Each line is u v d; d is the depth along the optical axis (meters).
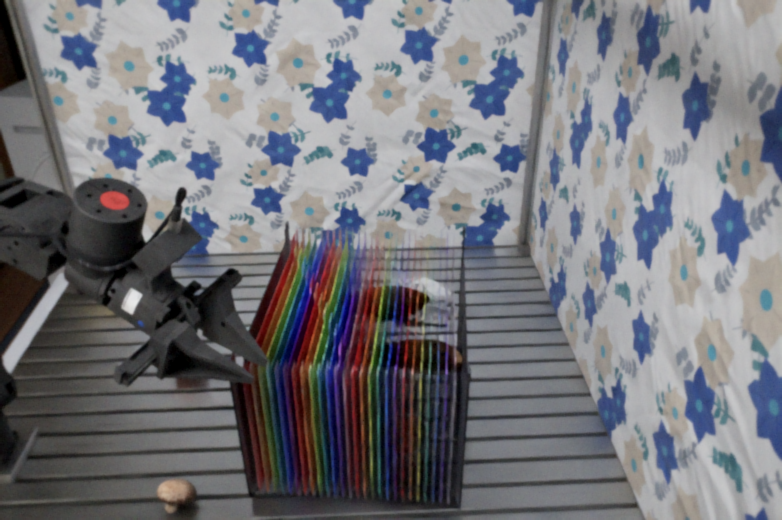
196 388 1.060
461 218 1.386
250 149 1.287
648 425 0.829
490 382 1.067
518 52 1.217
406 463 0.933
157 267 0.583
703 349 0.688
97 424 0.994
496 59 1.221
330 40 1.190
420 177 1.335
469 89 1.248
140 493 0.888
